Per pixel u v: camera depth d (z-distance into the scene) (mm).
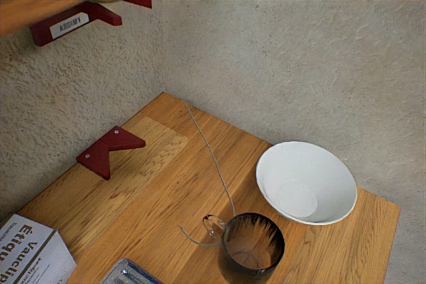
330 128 567
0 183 457
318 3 450
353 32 449
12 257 354
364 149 557
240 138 650
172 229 505
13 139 443
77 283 440
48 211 506
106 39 511
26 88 425
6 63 386
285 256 493
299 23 481
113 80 569
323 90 529
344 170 539
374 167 568
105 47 517
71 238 481
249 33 536
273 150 555
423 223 587
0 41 369
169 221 514
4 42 373
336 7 441
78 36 461
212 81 645
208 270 468
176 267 467
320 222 477
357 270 489
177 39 626
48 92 459
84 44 477
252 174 592
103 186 545
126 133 611
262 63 558
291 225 529
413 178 541
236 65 590
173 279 455
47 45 424
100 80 540
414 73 441
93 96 543
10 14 94
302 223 471
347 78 495
